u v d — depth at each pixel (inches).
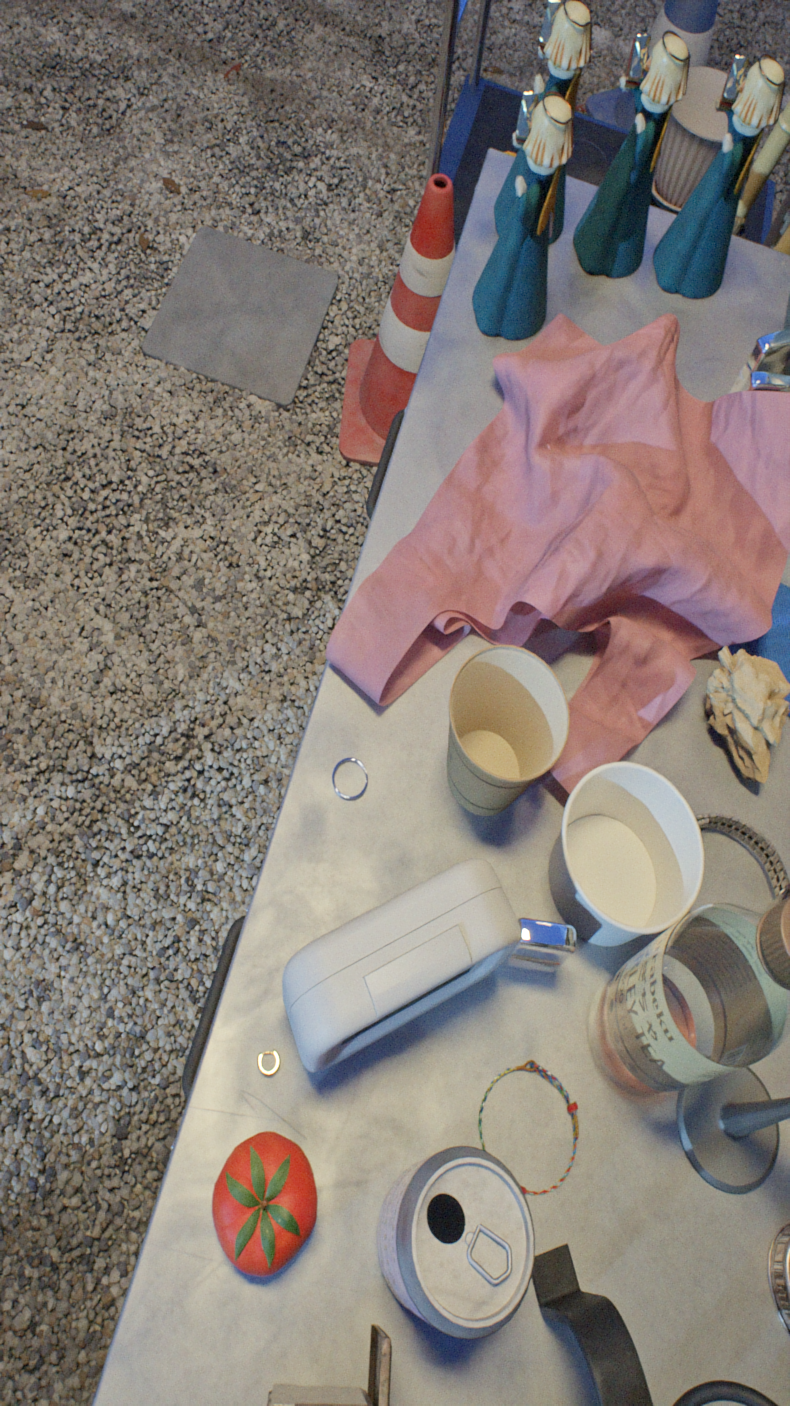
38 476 67.09
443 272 60.10
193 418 70.29
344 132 84.86
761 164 46.11
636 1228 20.18
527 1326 19.25
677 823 21.94
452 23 59.01
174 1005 54.19
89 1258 48.54
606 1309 17.41
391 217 80.57
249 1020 21.04
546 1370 18.98
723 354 30.71
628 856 23.29
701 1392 13.60
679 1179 20.66
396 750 23.99
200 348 72.52
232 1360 18.50
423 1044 21.23
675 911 21.01
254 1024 21.02
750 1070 21.53
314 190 81.09
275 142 83.28
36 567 64.04
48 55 84.31
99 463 68.37
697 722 25.21
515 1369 18.93
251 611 64.16
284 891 22.27
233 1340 18.63
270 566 65.97
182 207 78.78
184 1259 19.09
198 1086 20.39
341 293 76.62
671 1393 19.06
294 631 64.01
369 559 26.16
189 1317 18.71
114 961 54.47
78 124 81.42
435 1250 15.49
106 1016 53.06
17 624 61.93
